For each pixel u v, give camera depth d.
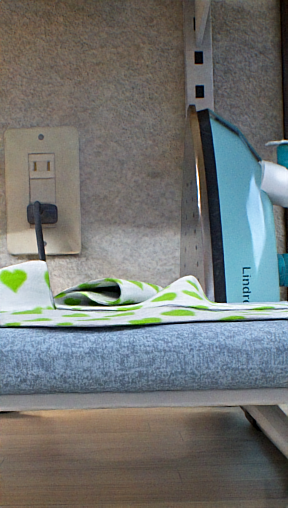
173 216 0.894
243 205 0.772
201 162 0.767
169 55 0.881
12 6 0.878
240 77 0.883
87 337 0.358
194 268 0.786
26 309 0.430
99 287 0.570
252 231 0.770
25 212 0.887
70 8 0.878
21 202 0.886
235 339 0.356
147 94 0.884
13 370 0.357
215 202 0.765
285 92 0.879
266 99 0.884
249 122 0.886
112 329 0.363
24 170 0.884
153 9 0.878
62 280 0.899
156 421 0.692
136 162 0.890
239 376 0.357
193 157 0.773
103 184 0.892
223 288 0.757
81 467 0.525
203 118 0.785
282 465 0.514
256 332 0.357
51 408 0.367
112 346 0.357
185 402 0.366
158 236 0.895
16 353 0.357
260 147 0.888
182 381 0.359
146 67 0.882
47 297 0.439
